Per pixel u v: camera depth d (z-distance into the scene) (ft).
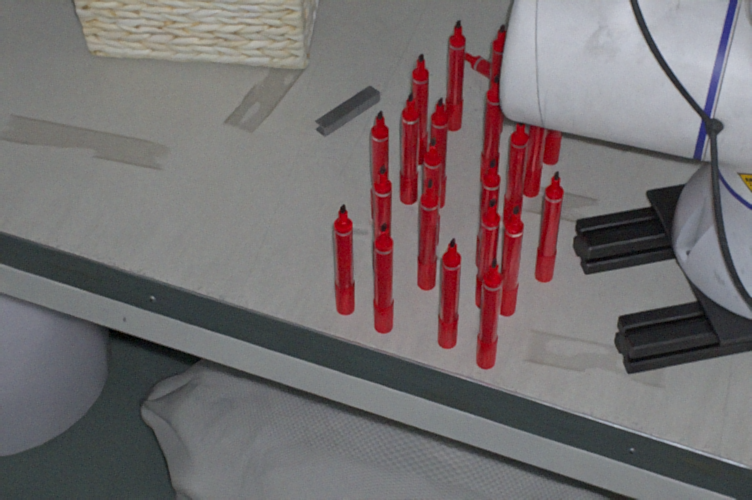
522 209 4.911
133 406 7.280
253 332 4.709
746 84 3.920
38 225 4.867
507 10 5.578
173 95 5.275
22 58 5.403
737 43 3.922
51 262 4.859
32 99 5.261
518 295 4.669
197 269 4.741
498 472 6.179
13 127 5.168
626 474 4.584
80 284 4.888
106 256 4.778
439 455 6.226
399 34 5.490
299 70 5.361
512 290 4.521
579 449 4.589
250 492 6.298
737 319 4.408
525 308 4.635
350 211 4.906
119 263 4.759
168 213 4.901
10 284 5.148
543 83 4.071
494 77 4.644
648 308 4.634
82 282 4.875
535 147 4.769
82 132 5.152
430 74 5.346
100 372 7.249
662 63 3.876
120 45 5.314
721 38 3.929
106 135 5.142
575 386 4.438
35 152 5.088
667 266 4.747
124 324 5.056
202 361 6.913
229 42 5.256
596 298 4.661
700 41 3.937
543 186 4.980
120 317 5.034
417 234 4.839
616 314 4.619
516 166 4.637
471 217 4.888
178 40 5.267
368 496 6.161
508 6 5.594
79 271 4.835
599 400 4.405
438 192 4.613
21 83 5.316
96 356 7.150
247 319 4.670
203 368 6.687
